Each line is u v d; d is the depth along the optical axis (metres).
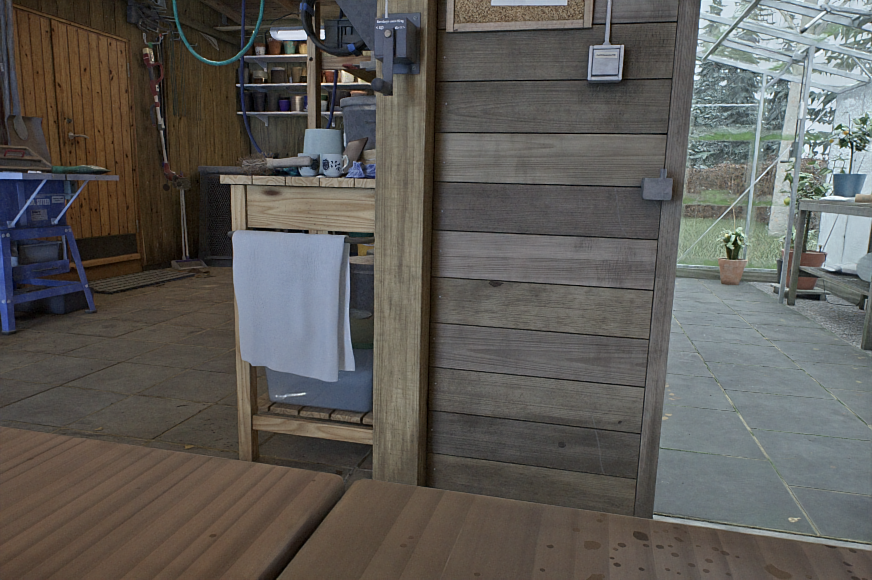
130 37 5.189
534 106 1.441
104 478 0.114
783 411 2.440
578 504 1.575
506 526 0.100
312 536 0.097
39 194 3.322
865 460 2.010
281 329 1.684
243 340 1.740
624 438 1.519
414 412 1.541
